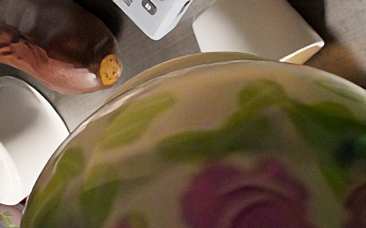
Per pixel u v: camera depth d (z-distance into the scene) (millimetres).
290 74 131
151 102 128
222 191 116
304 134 121
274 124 121
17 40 554
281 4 433
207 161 118
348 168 121
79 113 659
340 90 132
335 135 123
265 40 420
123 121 128
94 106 639
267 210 115
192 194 116
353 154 122
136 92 134
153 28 506
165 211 117
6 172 662
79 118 663
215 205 115
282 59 416
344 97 130
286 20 427
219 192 116
